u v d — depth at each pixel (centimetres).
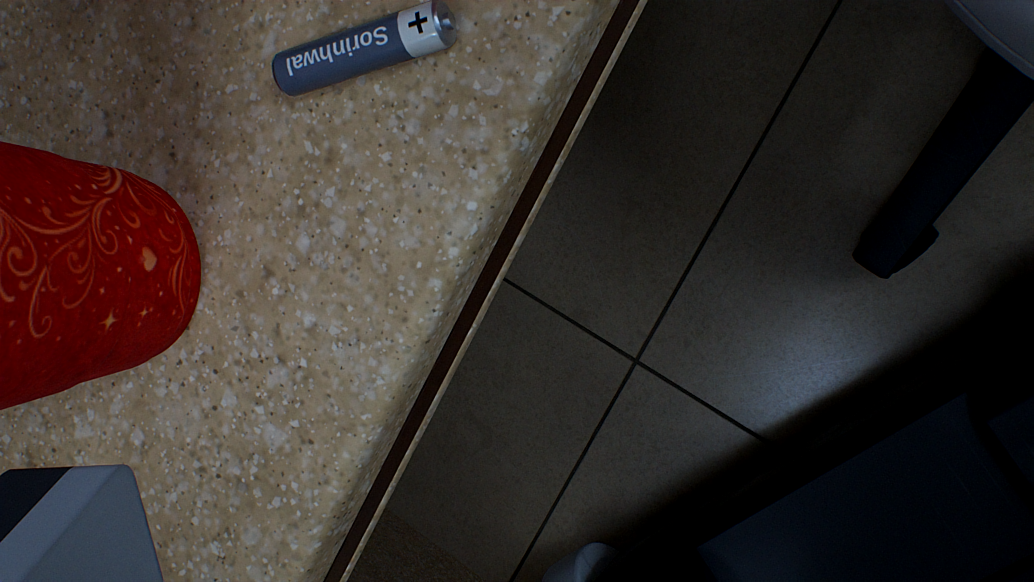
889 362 93.0
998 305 89.4
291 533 24.8
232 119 24.6
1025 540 72.4
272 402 24.8
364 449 24.3
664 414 100.9
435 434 110.3
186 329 25.5
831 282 94.4
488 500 108.5
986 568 73.5
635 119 100.0
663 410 100.9
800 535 78.1
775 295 96.3
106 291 21.5
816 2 93.2
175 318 24.4
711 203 97.9
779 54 94.7
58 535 5.2
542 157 24.2
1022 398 70.1
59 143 26.6
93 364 22.3
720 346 98.5
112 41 25.8
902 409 75.8
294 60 22.7
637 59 99.5
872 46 91.7
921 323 91.8
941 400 74.1
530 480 106.6
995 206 89.0
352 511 25.6
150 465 26.2
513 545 107.8
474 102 22.3
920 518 74.8
